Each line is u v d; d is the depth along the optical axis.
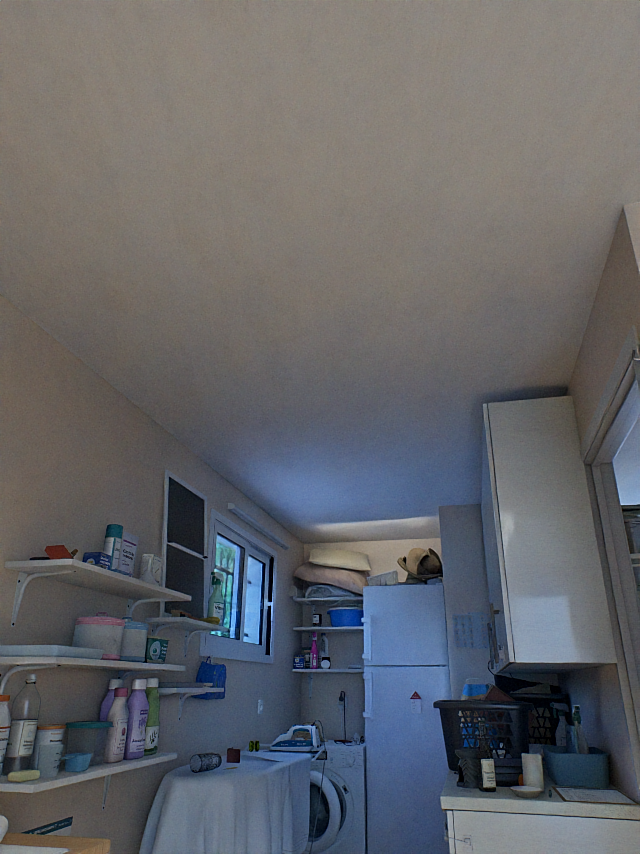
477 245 1.753
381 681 4.281
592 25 1.172
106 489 2.492
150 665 2.256
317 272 1.873
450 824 2.027
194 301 2.020
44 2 1.142
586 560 2.238
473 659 3.855
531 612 2.213
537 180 1.527
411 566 4.567
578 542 2.268
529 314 2.074
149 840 2.462
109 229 1.705
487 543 3.391
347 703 4.866
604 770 2.280
